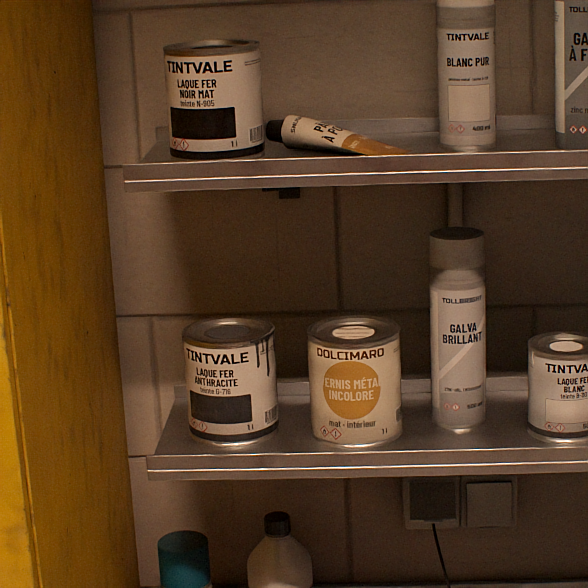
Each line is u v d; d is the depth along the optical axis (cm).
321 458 162.1
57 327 153.7
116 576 181.8
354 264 183.4
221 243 183.6
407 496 186.7
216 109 157.8
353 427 166.5
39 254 146.5
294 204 181.6
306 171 152.6
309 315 185.9
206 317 186.9
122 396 189.8
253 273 184.6
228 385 167.2
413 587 194.5
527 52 174.2
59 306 154.9
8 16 135.6
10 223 135.3
